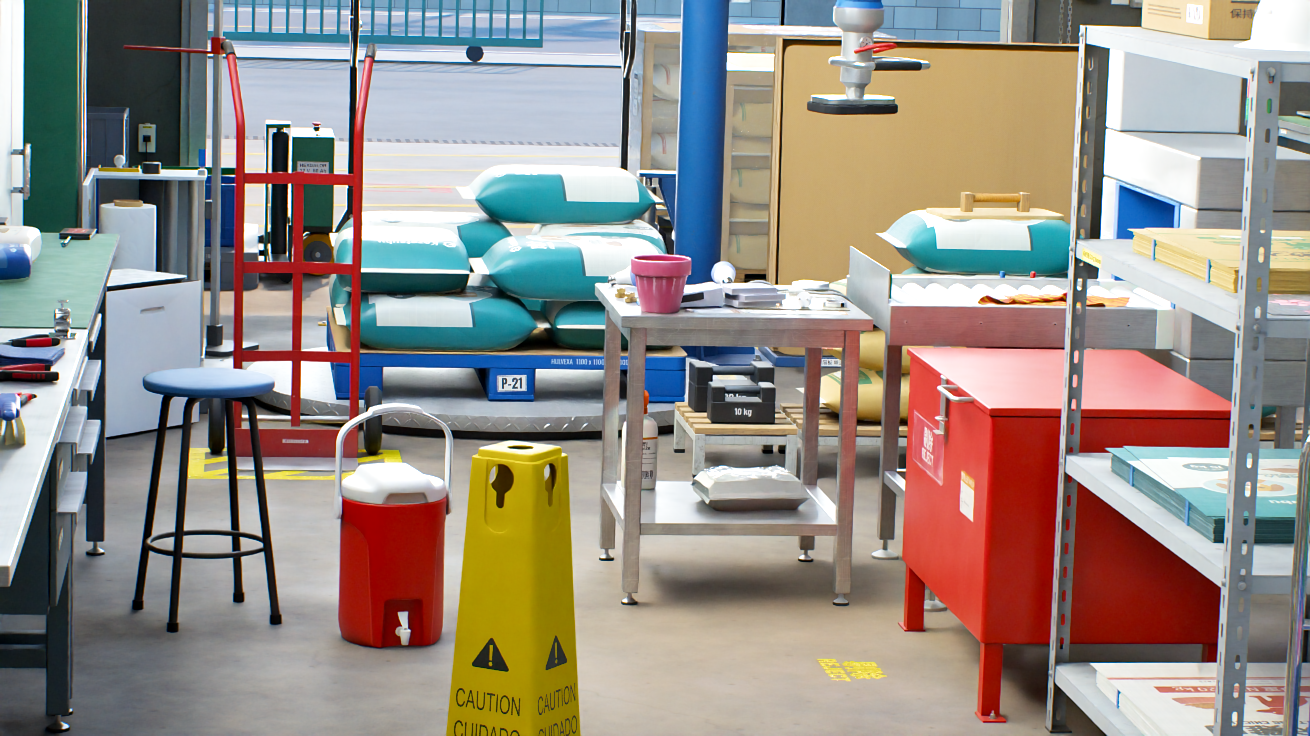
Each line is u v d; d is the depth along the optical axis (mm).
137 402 10074
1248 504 5648
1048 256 10413
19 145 9083
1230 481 5667
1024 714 7032
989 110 11965
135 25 14712
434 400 10431
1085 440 6916
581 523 8943
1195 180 7831
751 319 7870
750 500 8104
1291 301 5828
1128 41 6362
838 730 6853
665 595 8084
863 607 8018
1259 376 5617
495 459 4680
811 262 11938
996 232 10393
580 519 8997
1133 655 7603
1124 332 7992
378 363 10375
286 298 13360
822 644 7618
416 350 10413
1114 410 6910
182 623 7628
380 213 11254
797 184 11905
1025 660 7522
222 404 9756
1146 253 6471
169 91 14773
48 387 5874
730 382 9960
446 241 10497
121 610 7740
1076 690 6693
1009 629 6956
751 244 13637
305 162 13904
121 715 6794
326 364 11110
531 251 10414
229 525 8769
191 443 9980
